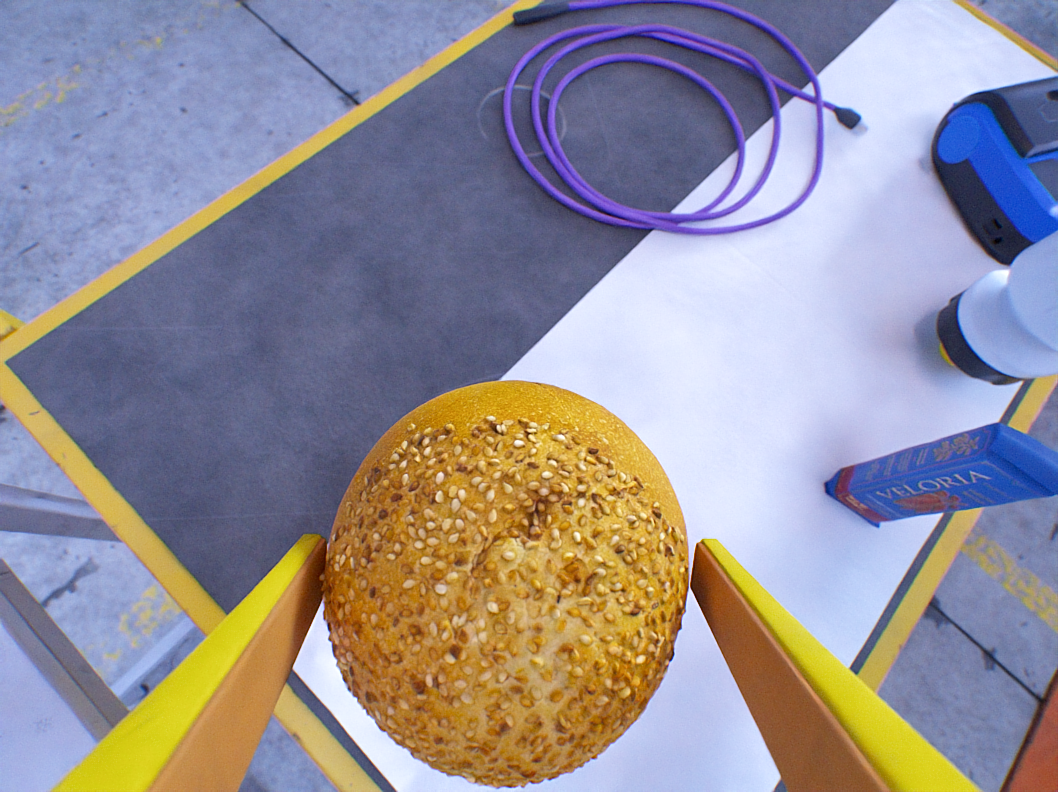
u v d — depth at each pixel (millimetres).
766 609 85
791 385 351
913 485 270
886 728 63
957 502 261
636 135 407
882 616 312
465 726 84
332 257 347
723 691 289
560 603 86
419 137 385
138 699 975
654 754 276
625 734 277
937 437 351
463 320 343
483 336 341
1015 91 377
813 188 400
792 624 81
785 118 427
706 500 320
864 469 305
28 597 326
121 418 302
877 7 484
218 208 351
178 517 289
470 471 91
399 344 333
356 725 266
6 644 289
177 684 66
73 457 293
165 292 328
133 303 324
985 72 469
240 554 286
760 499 324
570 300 356
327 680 271
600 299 357
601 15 443
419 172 375
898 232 402
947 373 367
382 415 318
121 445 297
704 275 371
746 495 324
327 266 345
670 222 377
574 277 362
